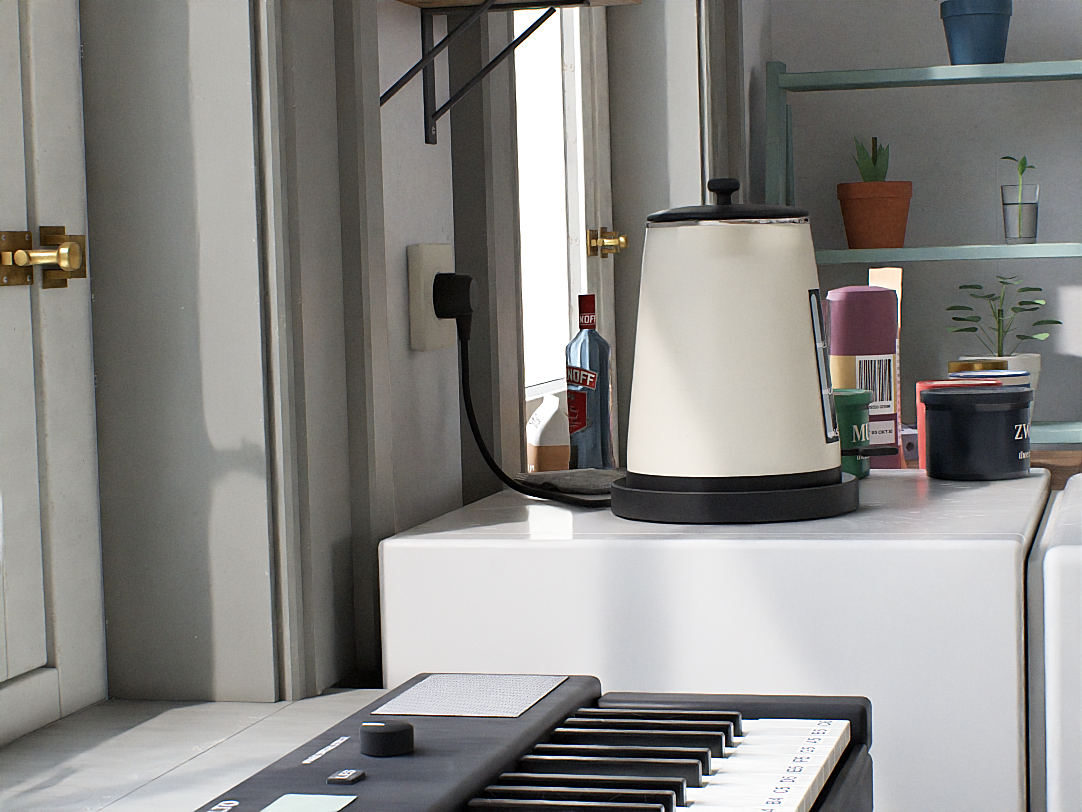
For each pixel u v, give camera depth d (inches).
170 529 61.64
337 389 64.41
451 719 50.82
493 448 77.99
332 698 61.72
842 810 48.92
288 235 61.20
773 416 64.72
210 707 60.90
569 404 79.09
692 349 64.90
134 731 58.08
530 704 52.03
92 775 53.24
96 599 61.87
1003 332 134.82
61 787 52.11
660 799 44.35
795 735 51.46
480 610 62.74
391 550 63.24
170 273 61.11
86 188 61.54
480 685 54.47
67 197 60.49
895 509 66.75
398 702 52.71
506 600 62.54
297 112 61.28
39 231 58.99
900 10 142.91
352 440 65.24
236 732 57.61
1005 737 59.51
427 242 74.92
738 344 64.62
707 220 64.08
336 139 64.57
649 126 121.58
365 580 65.51
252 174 60.35
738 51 125.18
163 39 60.69
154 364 61.41
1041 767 59.81
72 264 56.83
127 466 61.81
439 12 74.34
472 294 73.81
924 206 143.42
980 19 132.86
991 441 73.46
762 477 64.58
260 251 60.65
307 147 62.32
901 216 134.41
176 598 61.74
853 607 60.24
